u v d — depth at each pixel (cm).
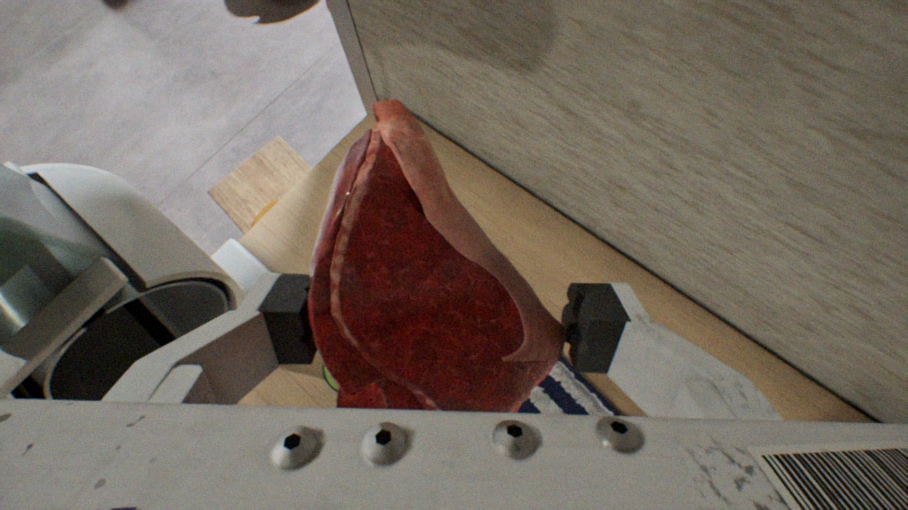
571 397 29.6
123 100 154.1
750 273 25.8
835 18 13.5
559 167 30.6
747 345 30.6
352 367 8.4
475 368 9.0
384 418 5.8
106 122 151.0
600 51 20.4
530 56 23.7
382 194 7.6
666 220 27.2
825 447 5.5
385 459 5.1
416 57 31.7
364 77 40.4
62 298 13.9
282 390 31.1
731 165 20.5
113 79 157.8
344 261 7.8
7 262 12.7
